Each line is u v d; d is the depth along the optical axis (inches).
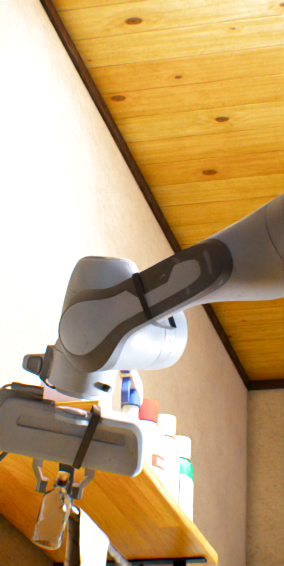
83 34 128.89
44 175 120.65
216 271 70.75
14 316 111.19
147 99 137.37
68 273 124.67
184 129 141.62
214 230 158.82
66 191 125.95
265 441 190.26
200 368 168.77
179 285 71.56
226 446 178.70
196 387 166.12
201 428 166.87
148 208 152.01
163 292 71.95
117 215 140.61
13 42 115.94
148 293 72.35
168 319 76.33
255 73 133.12
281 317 176.98
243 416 189.88
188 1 124.33
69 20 127.21
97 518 105.21
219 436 175.44
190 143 143.76
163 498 100.90
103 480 98.12
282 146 143.66
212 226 158.06
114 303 73.29
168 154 145.67
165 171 148.51
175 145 144.18
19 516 105.43
